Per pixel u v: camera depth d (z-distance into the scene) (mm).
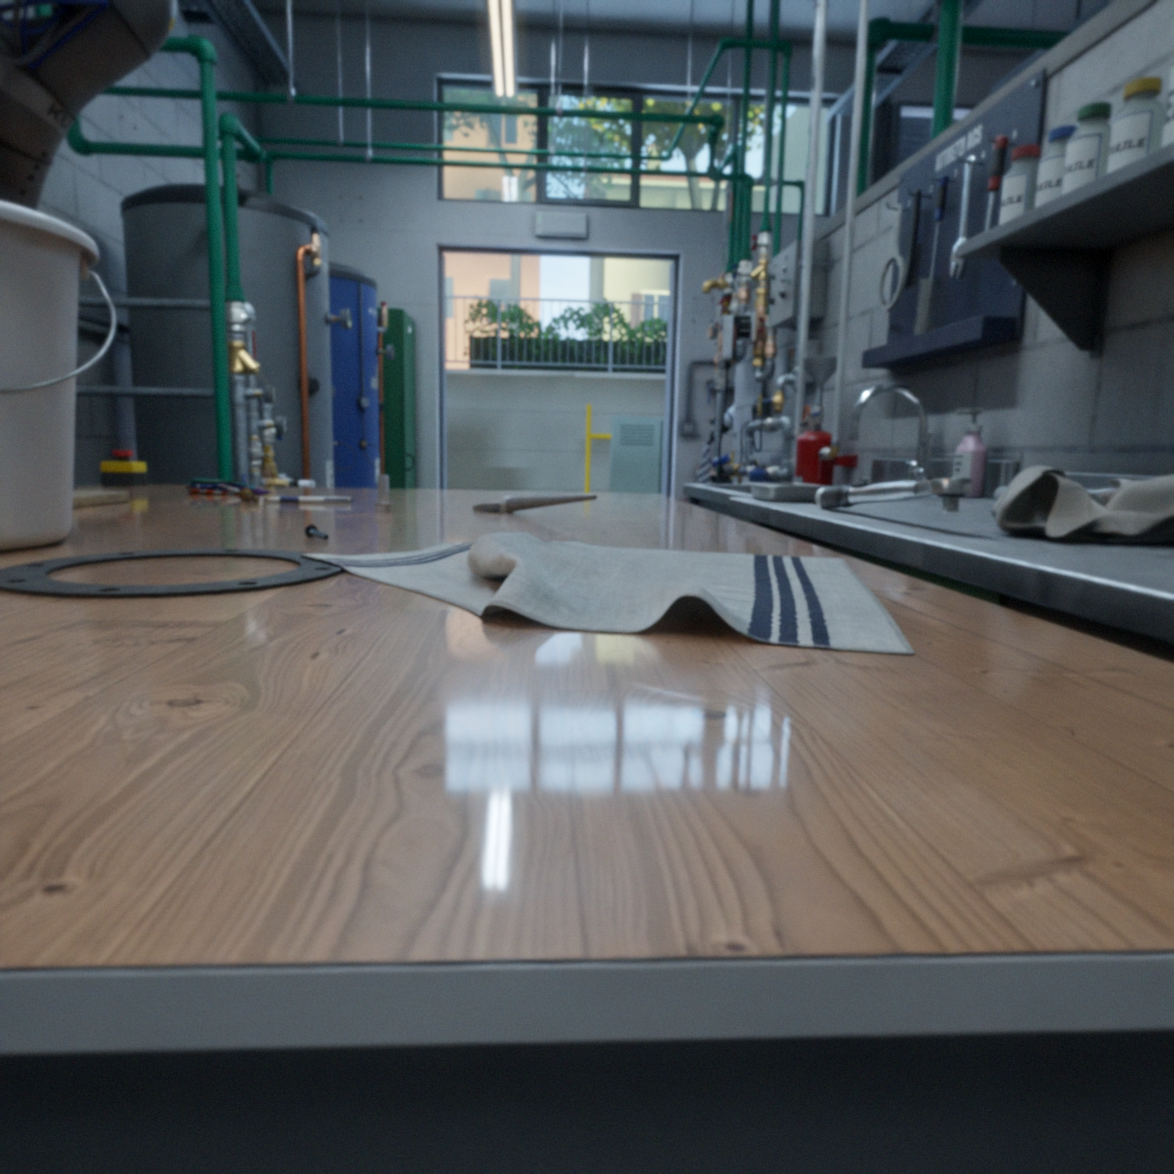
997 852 201
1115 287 1396
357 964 154
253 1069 166
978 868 193
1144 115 1133
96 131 3242
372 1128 170
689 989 158
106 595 506
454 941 160
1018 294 1651
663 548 841
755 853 198
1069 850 203
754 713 306
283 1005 154
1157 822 220
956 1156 179
